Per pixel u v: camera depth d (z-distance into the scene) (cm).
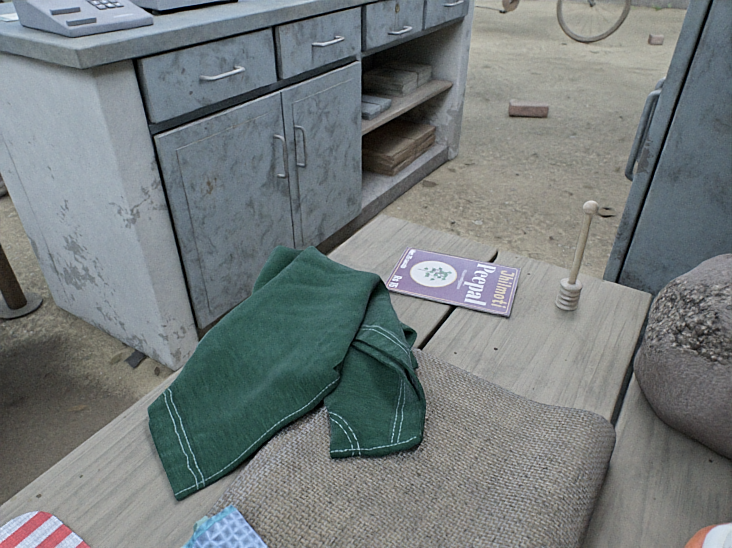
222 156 137.7
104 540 32.8
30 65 114.9
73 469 36.9
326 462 34.7
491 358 45.9
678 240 58.5
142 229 126.1
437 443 36.1
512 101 334.1
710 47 49.0
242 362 41.4
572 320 50.1
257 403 38.3
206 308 150.6
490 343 47.4
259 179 152.4
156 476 36.4
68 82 110.3
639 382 41.0
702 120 52.0
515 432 36.5
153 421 39.1
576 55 465.8
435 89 243.1
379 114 214.4
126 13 113.9
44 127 124.3
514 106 328.8
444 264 57.1
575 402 41.8
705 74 50.1
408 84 235.5
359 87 181.1
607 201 238.6
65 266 156.3
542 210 231.4
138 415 40.8
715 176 53.7
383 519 31.6
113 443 38.7
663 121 54.0
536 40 517.3
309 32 151.5
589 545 32.5
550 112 339.9
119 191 120.2
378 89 238.4
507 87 386.2
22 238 212.4
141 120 117.1
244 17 129.4
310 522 31.4
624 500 35.0
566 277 55.8
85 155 120.6
